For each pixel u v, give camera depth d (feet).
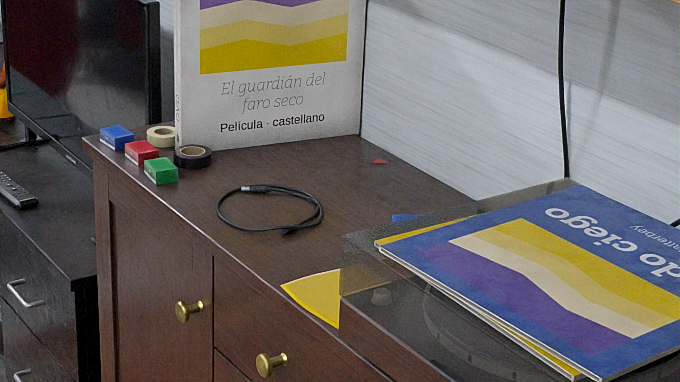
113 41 7.435
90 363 7.547
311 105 6.660
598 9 5.201
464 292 4.046
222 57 6.340
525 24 5.591
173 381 6.378
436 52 6.170
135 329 6.674
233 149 6.558
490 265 4.233
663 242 4.460
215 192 6.032
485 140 5.985
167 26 8.626
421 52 6.272
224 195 5.970
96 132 7.938
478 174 6.080
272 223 5.735
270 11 6.351
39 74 8.601
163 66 8.804
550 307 3.976
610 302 4.025
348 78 6.689
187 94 6.340
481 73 5.913
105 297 6.900
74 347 7.497
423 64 6.277
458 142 6.163
